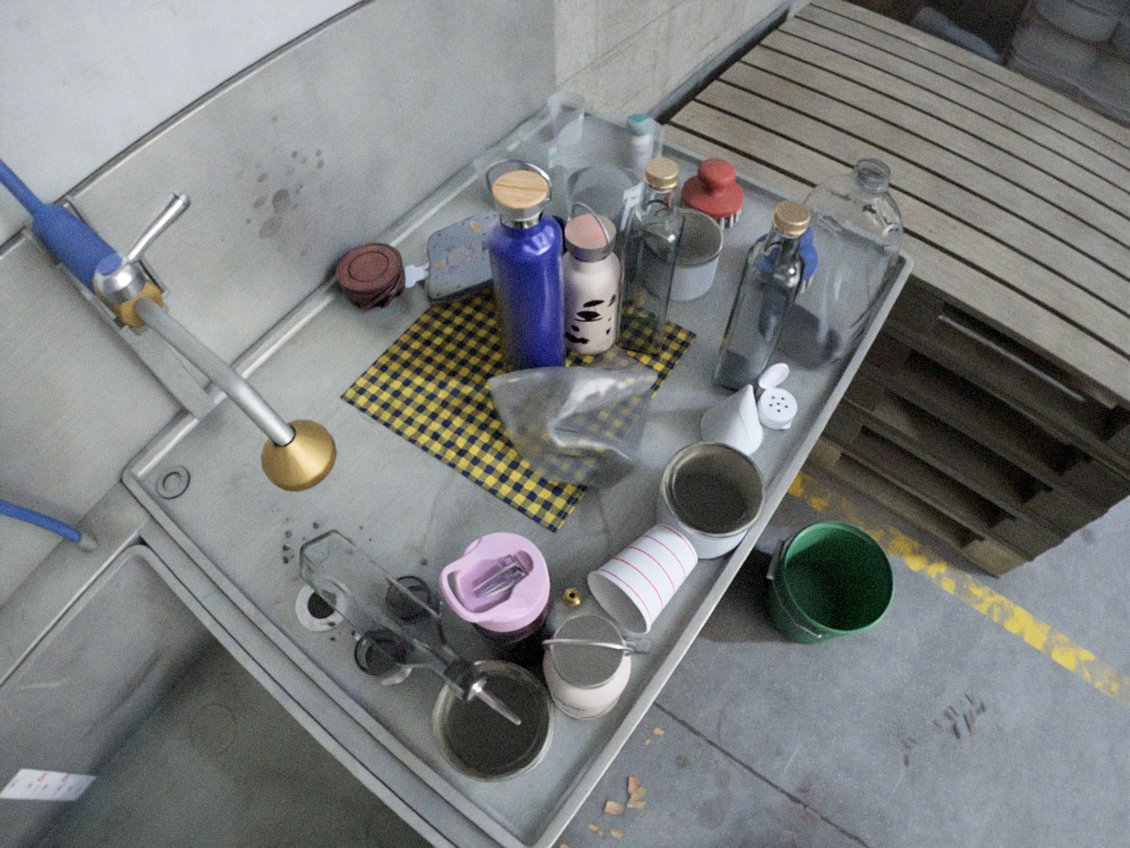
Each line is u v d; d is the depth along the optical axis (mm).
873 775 1298
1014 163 1238
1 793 636
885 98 1345
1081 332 1003
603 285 681
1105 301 1046
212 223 648
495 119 949
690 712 1387
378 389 772
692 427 738
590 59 1080
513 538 473
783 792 1293
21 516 562
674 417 745
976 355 1126
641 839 1258
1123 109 1624
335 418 754
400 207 887
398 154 826
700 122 1283
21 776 655
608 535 676
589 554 666
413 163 859
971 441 1359
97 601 656
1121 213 1172
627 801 1297
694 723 1375
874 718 1360
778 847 1236
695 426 739
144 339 610
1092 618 1439
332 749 572
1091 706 1330
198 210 625
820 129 1276
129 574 683
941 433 1371
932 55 1463
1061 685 1362
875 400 1364
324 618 634
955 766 1293
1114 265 1088
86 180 515
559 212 920
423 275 853
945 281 1059
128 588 691
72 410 611
